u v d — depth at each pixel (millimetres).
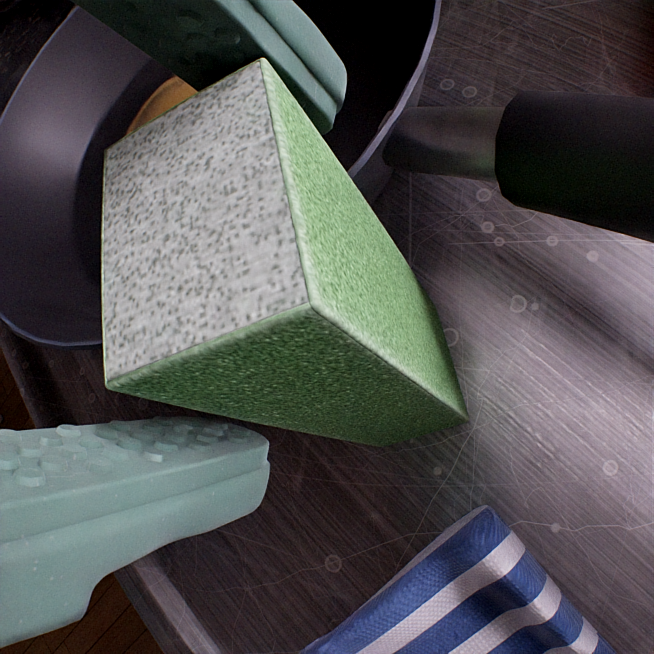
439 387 93
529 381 125
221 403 62
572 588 106
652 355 114
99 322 162
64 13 401
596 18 145
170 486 52
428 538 123
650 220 72
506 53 154
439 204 148
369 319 58
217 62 57
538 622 95
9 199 190
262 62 53
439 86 160
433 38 111
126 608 1108
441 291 140
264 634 131
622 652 97
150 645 1055
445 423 119
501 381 127
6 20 478
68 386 188
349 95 168
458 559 105
